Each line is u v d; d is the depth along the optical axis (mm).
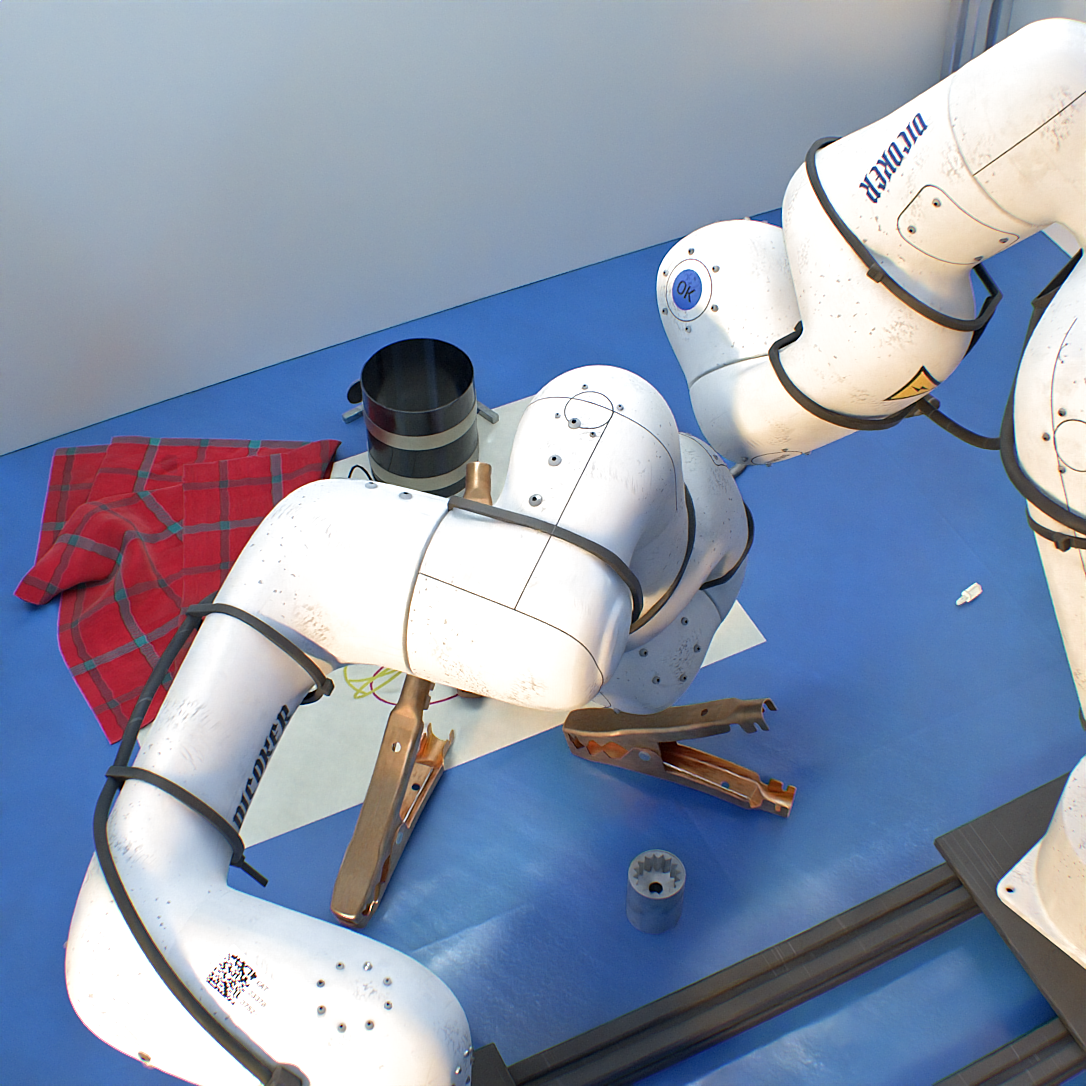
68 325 1227
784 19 1338
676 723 1015
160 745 673
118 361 1271
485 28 1218
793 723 1092
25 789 1061
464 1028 632
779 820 1040
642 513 734
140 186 1175
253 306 1296
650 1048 902
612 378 753
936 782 1057
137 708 701
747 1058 928
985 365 1337
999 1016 940
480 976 968
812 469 1255
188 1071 628
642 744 1036
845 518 1220
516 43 1239
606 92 1310
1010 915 946
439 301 1381
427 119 1251
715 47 1327
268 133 1195
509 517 713
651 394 755
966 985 955
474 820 1044
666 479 749
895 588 1172
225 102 1161
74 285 1206
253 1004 613
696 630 944
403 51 1200
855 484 1244
